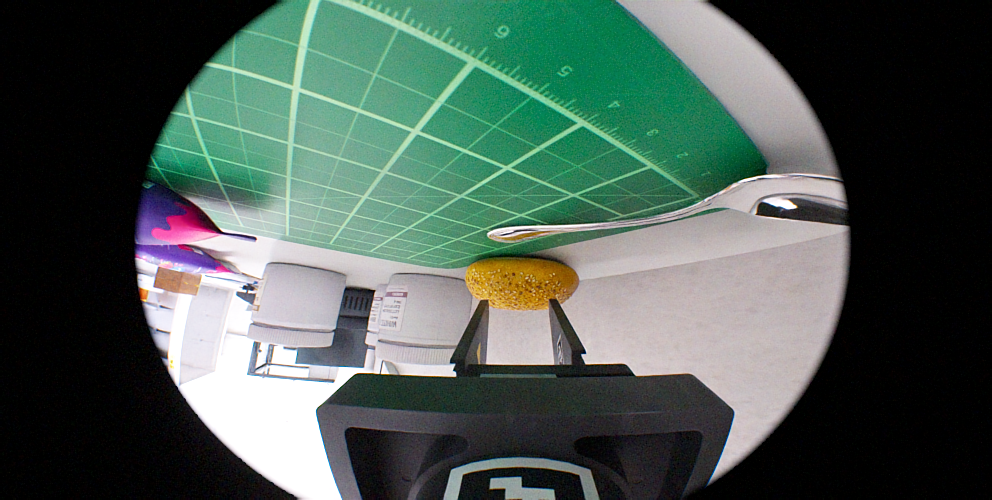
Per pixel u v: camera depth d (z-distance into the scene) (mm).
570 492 53
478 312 145
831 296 117
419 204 112
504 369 95
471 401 71
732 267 171
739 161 66
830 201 62
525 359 362
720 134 58
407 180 93
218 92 54
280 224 154
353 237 169
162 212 91
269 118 64
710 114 53
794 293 136
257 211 135
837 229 102
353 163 84
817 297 124
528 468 60
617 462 71
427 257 208
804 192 67
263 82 52
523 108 58
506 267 171
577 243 155
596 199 95
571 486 55
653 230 127
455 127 65
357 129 68
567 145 68
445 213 119
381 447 83
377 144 74
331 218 137
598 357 256
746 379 146
